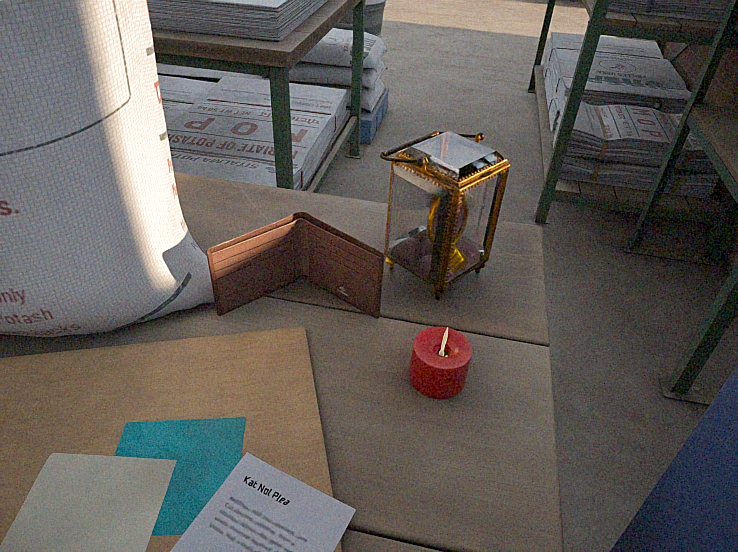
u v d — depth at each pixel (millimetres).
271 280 424
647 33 1682
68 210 317
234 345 379
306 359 372
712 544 276
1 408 330
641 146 1983
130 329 393
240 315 409
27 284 329
